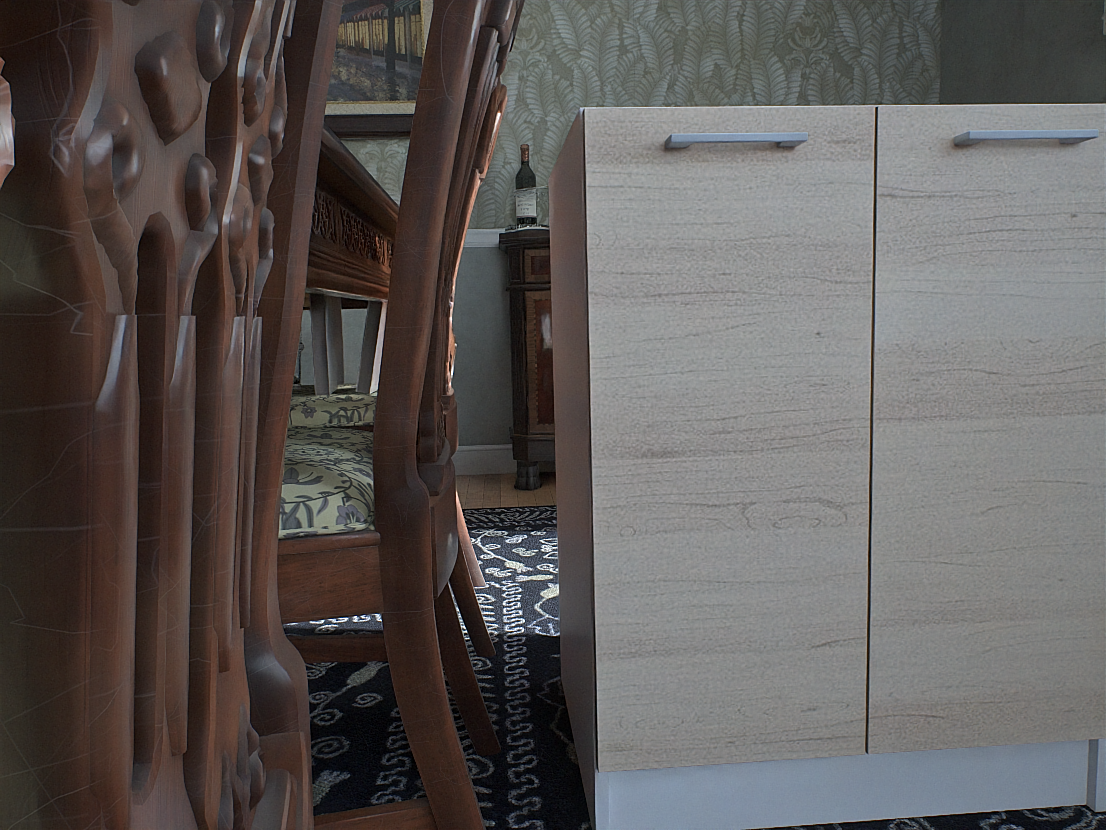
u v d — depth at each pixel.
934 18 3.112
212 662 0.189
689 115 0.825
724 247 0.841
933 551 0.893
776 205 0.841
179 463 0.149
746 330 0.852
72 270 0.111
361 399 1.412
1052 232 0.866
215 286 0.182
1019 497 0.894
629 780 0.929
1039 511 0.897
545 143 3.068
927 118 0.843
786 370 0.859
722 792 0.939
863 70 3.116
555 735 1.175
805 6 3.077
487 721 1.126
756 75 3.092
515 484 2.873
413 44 2.987
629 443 0.855
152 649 0.147
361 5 2.962
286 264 0.318
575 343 0.954
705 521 0.870
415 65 2.995
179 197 0.143
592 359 0.843
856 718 0.906
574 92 3.056
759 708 0.896
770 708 0.897
